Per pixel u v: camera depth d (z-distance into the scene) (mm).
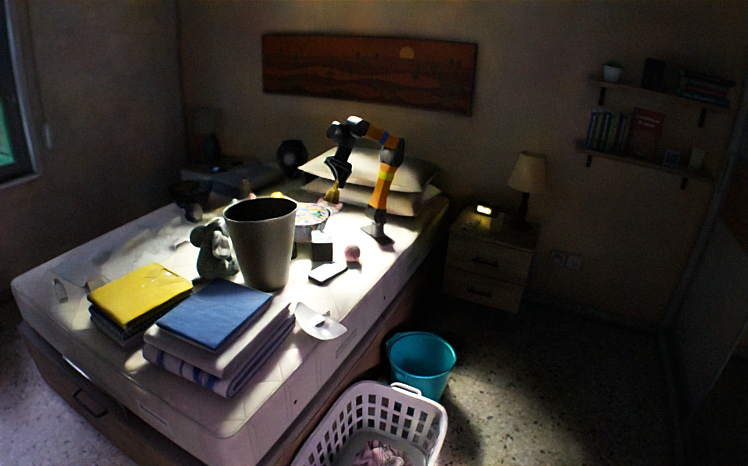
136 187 2976
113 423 1276
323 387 1401
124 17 2469
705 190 1782
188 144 3329
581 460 1472
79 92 2347
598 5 1705
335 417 1434
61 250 2496
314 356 1267
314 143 2762
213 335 1064
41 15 1954
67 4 2076
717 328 1490
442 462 1497
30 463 1279
